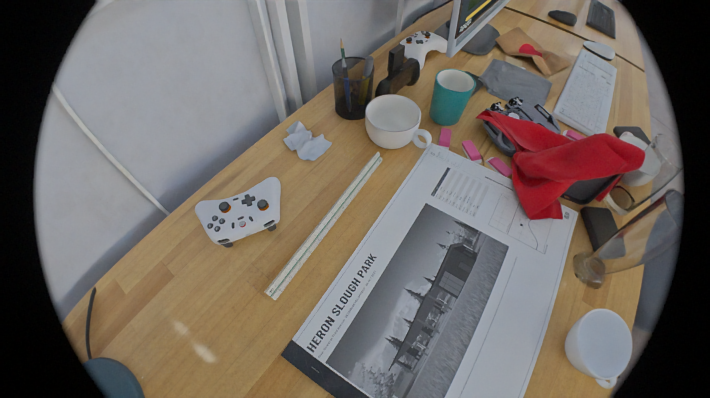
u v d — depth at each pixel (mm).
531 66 746
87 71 317
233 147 624
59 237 363
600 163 389
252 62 547
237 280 422
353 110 593
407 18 961
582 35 894
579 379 341
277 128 602
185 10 388
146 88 403
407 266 434
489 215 484
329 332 381
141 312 390
